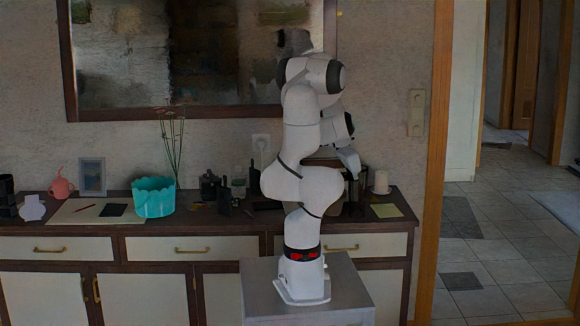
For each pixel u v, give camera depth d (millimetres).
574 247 3738
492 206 4550
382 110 2524
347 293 1712
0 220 2215
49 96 2471
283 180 1644
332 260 1931
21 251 2205
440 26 2397
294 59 1658
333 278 1806
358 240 2216
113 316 2301
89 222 2194
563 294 3134
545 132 5913
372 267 2257
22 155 2550
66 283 2251
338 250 2187
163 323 2313
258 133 2544
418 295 2791
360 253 2233
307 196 1650
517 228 4099
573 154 5592
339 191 1648
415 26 2414
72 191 2500
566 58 5274
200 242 2205
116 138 2537
